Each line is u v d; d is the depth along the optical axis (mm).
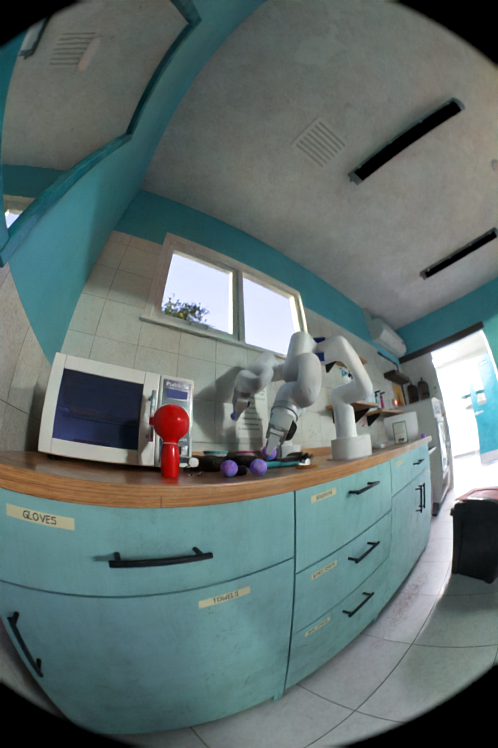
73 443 377
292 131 915
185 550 278
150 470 491
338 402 785
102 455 406
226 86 625
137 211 1194
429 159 802
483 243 1217
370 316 2882
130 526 253
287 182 1302
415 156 834
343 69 402
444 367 4805
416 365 2835
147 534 261
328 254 1960
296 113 785
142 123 478
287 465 635
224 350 1201
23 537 152
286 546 372
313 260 2051
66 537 193
